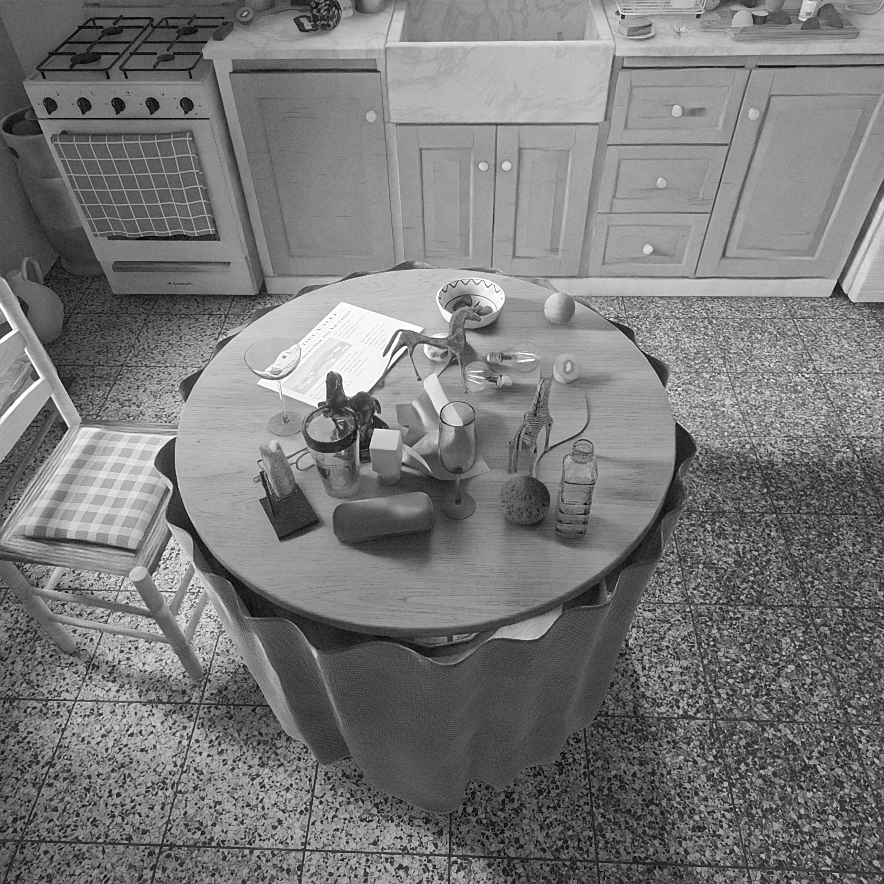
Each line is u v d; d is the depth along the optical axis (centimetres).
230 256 269.3
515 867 151.8
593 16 236.6
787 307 279.3
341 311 157.4
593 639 118.8
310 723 140.9
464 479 125.0
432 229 265.7
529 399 138.2
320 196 257.6
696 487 219.8
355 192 256.0
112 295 293.2
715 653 183.3
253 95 233.0
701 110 231.1
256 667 138.5
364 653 108.8
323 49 220.7
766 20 221.5
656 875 150.3
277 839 156.3
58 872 153.0
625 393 138.8
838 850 152.9
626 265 273.5
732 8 224.4
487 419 134.8
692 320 274.8
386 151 245.7
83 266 300.4
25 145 263.0
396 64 224.5
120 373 260.7
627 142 239.3
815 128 234.0
